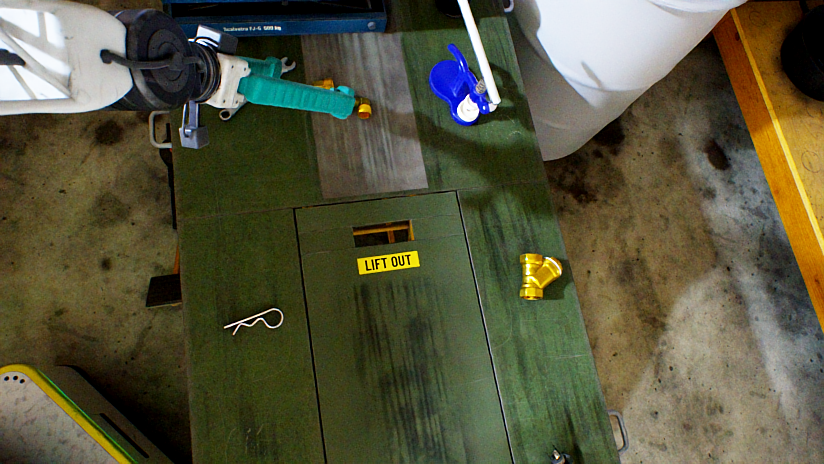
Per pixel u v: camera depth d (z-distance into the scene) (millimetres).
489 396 843
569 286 925
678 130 1766
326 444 776
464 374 845
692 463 1449
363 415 797
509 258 917
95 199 1334
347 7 944
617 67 1103
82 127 1379
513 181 962
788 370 1590
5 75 366
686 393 1504
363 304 845
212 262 817
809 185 1529
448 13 1025
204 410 756
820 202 1519
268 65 822
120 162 1373
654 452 1436
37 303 1242
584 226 1592
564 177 1626
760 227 1720
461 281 888
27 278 1253
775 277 1676
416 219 904
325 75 946
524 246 929
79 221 1312
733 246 1678
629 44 1037
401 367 829
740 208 1725
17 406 938
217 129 879
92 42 371
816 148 1575
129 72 408
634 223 1629
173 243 1342
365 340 829
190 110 569
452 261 895
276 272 832
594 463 846
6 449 917
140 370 1245
